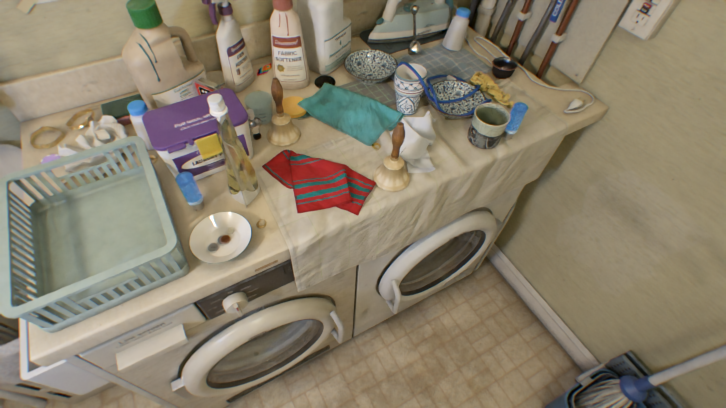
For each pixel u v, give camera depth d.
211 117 0.787
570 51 1.045
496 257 1.709
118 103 0.951
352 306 1.259
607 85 1.005
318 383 1.451
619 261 1.172
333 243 0.816
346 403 1.412
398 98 0.953
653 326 1.153
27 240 0.708
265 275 0.828
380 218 0.835
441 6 1.173
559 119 0.985
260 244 0.754
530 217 1.442
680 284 1.032
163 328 0.784
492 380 1.467
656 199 1.004
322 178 0.849
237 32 0.942
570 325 1.470
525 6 1.082
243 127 0.799
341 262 0.905
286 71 1.001
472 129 0.914
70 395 1.330
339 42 1.047
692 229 0.954
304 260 0.808
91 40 0.912
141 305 0.677
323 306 1.045
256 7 1.039
